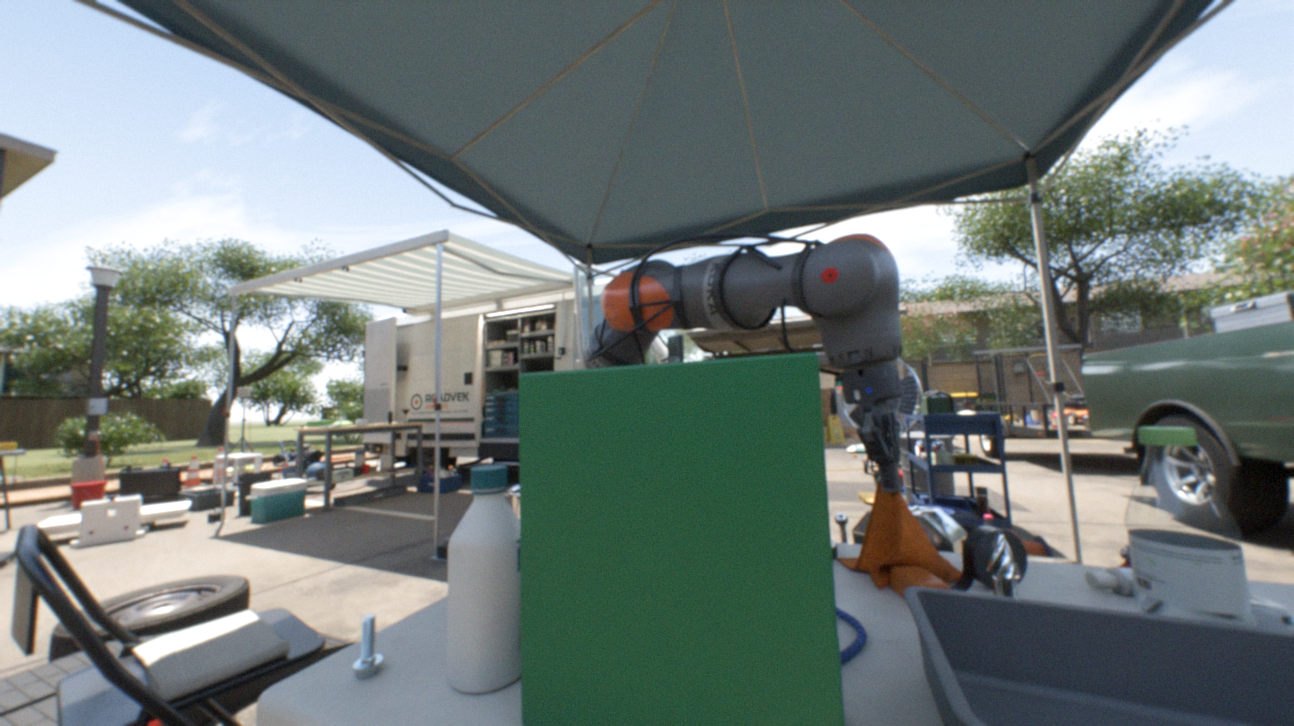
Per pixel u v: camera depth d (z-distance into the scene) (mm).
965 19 1859
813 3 2039
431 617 501
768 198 3012
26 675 1386
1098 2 1614
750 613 254
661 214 3273
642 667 279
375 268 3863
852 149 2613
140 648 957
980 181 2576
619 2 1994
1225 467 2690
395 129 2023
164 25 1309
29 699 1264
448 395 5771
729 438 266
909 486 3890
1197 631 309
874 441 571
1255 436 2481
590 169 2875
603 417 303
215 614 1870
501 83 2079
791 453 251
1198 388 2827
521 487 327
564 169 2767
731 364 268
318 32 1615
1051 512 3482
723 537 263
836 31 2118
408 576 2563
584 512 304
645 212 3278
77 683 867
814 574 241
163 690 800
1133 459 5989
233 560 2955
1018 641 347
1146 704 314
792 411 252
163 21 1308
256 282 4026
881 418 587
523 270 4300
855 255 555
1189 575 350
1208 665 305
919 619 328
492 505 395
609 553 294
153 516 3797
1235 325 2595
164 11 1311
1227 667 301
